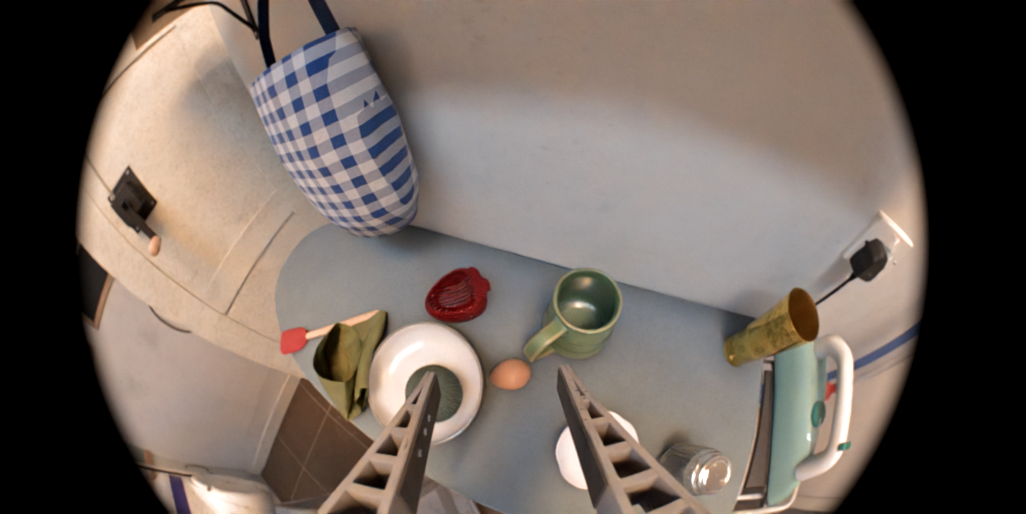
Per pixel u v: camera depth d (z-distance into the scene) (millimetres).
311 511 235
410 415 79
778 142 116
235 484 120
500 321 363
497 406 292
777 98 93
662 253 288
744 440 179
